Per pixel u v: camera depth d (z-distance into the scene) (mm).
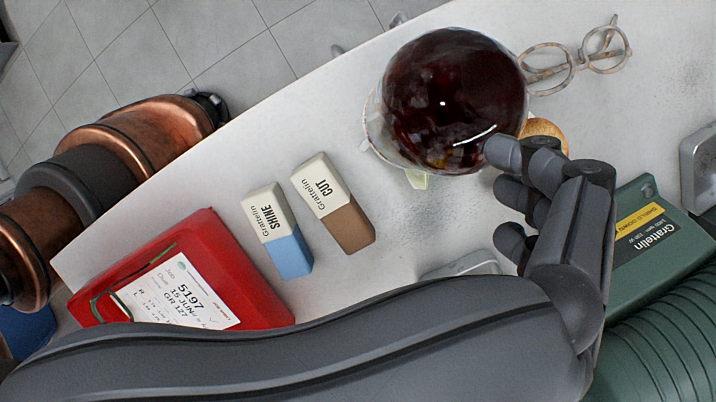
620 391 179
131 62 1082
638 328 204
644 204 295
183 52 1077
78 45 1041
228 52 1082
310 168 281
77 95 1123
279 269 322
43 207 519
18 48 1018
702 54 244
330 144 300
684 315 184
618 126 284
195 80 1119
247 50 1081
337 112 289
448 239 336
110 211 330
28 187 564
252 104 1156
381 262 347
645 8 235
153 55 1076
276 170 310
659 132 284
